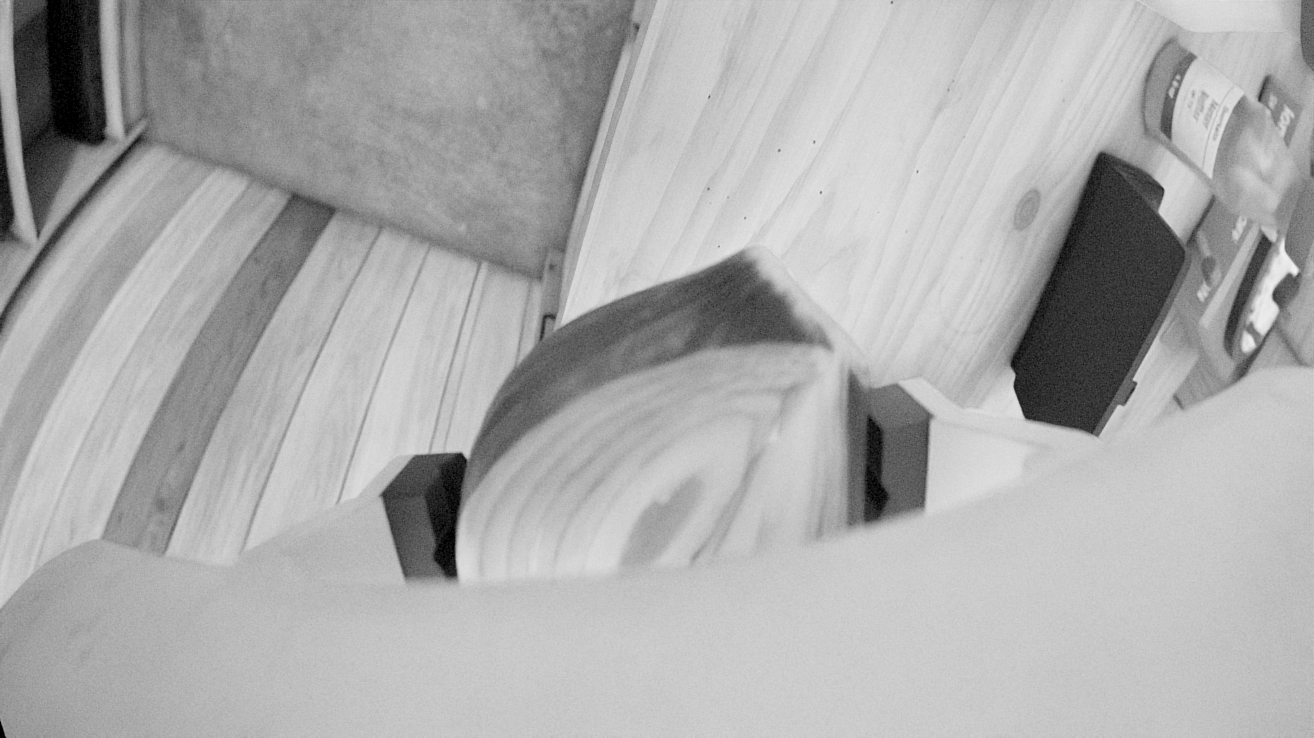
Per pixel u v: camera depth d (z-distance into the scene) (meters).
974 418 0.064
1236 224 0.198
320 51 0.817
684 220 0.192
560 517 0.067
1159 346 0.300
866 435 0.070
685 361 0.060
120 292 0.540
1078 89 0.175
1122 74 0.171
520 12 0.884
